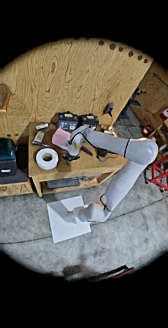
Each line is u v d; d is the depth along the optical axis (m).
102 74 0.761
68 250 1.262
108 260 1.306
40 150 0.868
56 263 1.147
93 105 1.004
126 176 0.442
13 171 0.938
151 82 2.801
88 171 0.975
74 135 0.509
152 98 2.874
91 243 1.375
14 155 0.800
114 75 0.784
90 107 1.017
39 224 1.327
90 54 0.620
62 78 0.727
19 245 1.136
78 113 1.047
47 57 0.580
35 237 1.237
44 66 0.625
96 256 1.303
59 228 1.360
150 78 2.801
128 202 1.841
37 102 0.842
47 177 0.868
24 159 1.149
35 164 0.798
